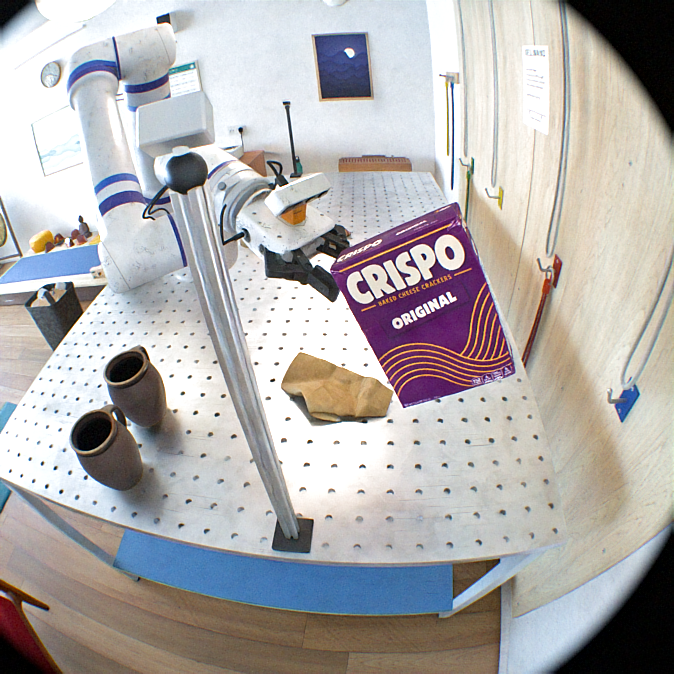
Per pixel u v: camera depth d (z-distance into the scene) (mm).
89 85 602
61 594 1149
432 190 1649
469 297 389
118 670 899
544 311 1033
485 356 411
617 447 566
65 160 3400
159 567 1110
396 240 387
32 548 1320
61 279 3090
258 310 1043
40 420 796
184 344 967
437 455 639
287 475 650
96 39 2480
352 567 1076
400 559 501
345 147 3069
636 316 533
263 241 465
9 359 2565
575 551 632
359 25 2313
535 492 534
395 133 2904
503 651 823
